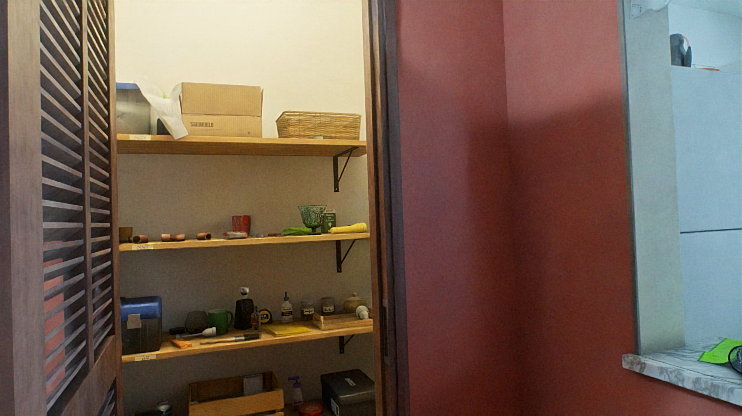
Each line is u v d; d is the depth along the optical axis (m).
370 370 2.383
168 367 2.049
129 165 2.023
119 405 1.005
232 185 2.174
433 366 1.351
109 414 0.914
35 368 0.479
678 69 1.402
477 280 1.414
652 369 0.994
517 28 1.420
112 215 0.988
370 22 1.362
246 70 2.215
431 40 1.387
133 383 1.998
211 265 2.128
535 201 1.366
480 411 1.402
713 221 1.435
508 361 1.444
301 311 2.209
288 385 2.233
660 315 1.083
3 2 0.427
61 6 0.653
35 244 0.490
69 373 0.669
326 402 2.187
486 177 1.439
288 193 2.266
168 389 2.046
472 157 1.423
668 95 1.119
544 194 1.330
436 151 1.379
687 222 1.393
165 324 2.051
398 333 1.304
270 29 2.262
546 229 1.326
